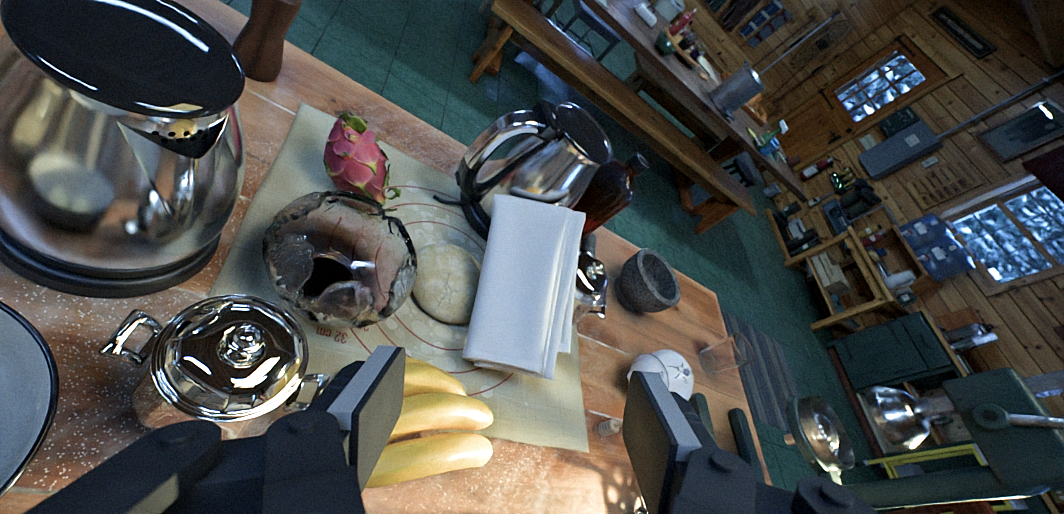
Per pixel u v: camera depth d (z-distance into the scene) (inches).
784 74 250.27
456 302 23.33
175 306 16.58
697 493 3.19
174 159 11.79
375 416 4.19
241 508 3.15
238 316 13.45
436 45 103.05
